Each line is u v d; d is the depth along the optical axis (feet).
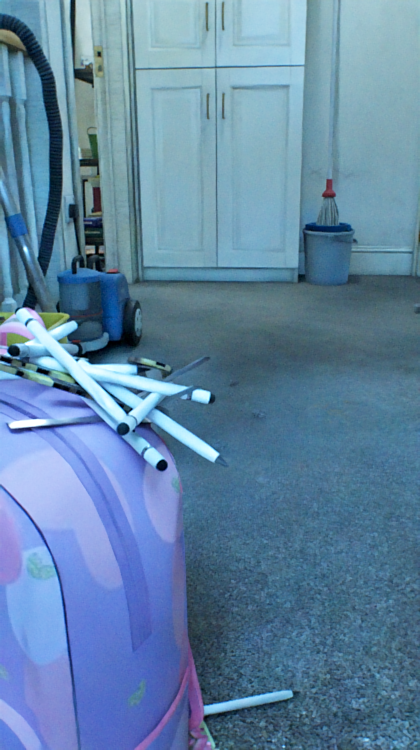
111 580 1.382
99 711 1.415
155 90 9.761
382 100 10.304
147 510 1.510
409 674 2.542
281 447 4.540
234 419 5.032
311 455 4.414
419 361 6.415
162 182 10.160
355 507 3.755
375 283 10.375
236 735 2.280
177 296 9.526
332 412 5.154
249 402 5.379
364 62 10.162
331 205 10.416
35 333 1.569
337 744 2.242
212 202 10.162
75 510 1.340
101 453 1.459
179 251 10.459
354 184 10.738
